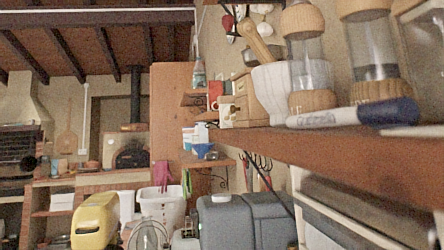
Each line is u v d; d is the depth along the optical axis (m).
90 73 5.483
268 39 0.951
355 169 0.145
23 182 4.902
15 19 3.377
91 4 3.569
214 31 2.107
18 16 3.389
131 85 5.237
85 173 4.517
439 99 0.349
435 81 0.354
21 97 5.040
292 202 0.643
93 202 1.126
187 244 1.156
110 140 4.870
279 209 0.635
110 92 5.507
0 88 5.358
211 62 2.302
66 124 5.296
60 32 4.278
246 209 0.630
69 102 5.366
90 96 5.456
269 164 0.968
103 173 4.515
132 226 2.166
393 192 0.120
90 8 3.488
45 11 3.420
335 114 0.229
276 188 0.906
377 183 0.129
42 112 5.048
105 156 4.809
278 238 0.620
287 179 0.819
